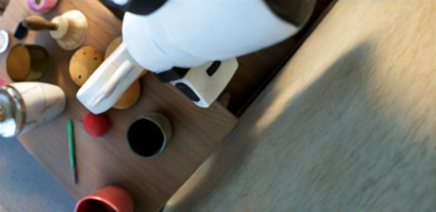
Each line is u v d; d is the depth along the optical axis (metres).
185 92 0.291
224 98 0.842
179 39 0.186
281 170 0.359
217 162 0.741
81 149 0.542
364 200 0.180
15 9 0.507
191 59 0.226
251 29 0.148
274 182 0.350
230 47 0.172
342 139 0.277
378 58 0.324
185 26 0.171
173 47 0.209
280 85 0.769
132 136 0.475
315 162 0.295
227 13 0.144
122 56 0.286
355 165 0.224
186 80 0.263
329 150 0.286
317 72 0.539
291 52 0.951
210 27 0.159
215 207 0.472
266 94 0.854
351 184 0.210
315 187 0.257
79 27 0.492
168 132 0.465
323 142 0.312
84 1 0.502
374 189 0.179
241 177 0.480
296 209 0.256
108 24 0.507
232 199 0.433
